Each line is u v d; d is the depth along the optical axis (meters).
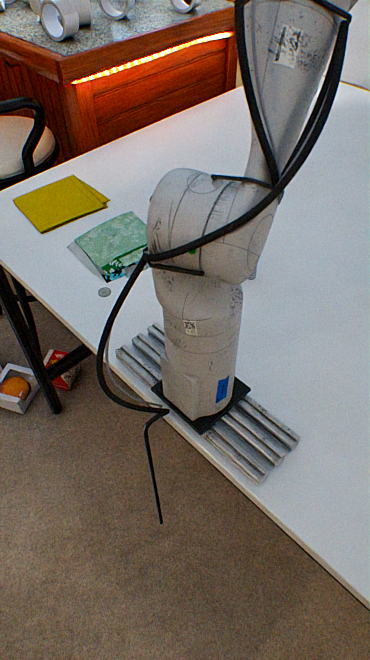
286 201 0.990
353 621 1.188
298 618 1.196
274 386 0.674
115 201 1.000
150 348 0.704
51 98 1.538
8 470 1.485
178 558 1.302
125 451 1.525
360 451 0.604
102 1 1.244
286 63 0.358
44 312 1.955
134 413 1.621
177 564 1.291
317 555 0.523
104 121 1.285
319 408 0.648
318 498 0.563
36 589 1.251
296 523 0.544
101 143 1.319
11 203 1.002
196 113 1.288
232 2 1.370
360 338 0.732
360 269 0.842
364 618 1.192
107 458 1.510
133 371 0.687
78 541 1.336
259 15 0.361
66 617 1.206
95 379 1.721
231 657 1.141
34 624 1.195
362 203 0.983
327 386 0.673
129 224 0.913
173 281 0.457
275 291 0.806
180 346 0.508
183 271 0.415
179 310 0.465
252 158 0.372
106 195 1.016
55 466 1.493
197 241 0.376
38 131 1.190
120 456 1.514
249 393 0.667
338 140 1.173
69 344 1.835
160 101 1.389
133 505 1.405
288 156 0.390
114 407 1.639
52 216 0.956
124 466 1.490
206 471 1.475
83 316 0.773
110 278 0.832
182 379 0.553
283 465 0.593
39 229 0.927
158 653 1.150
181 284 0.463
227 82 1.534
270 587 1.248
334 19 0.366
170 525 1.364
